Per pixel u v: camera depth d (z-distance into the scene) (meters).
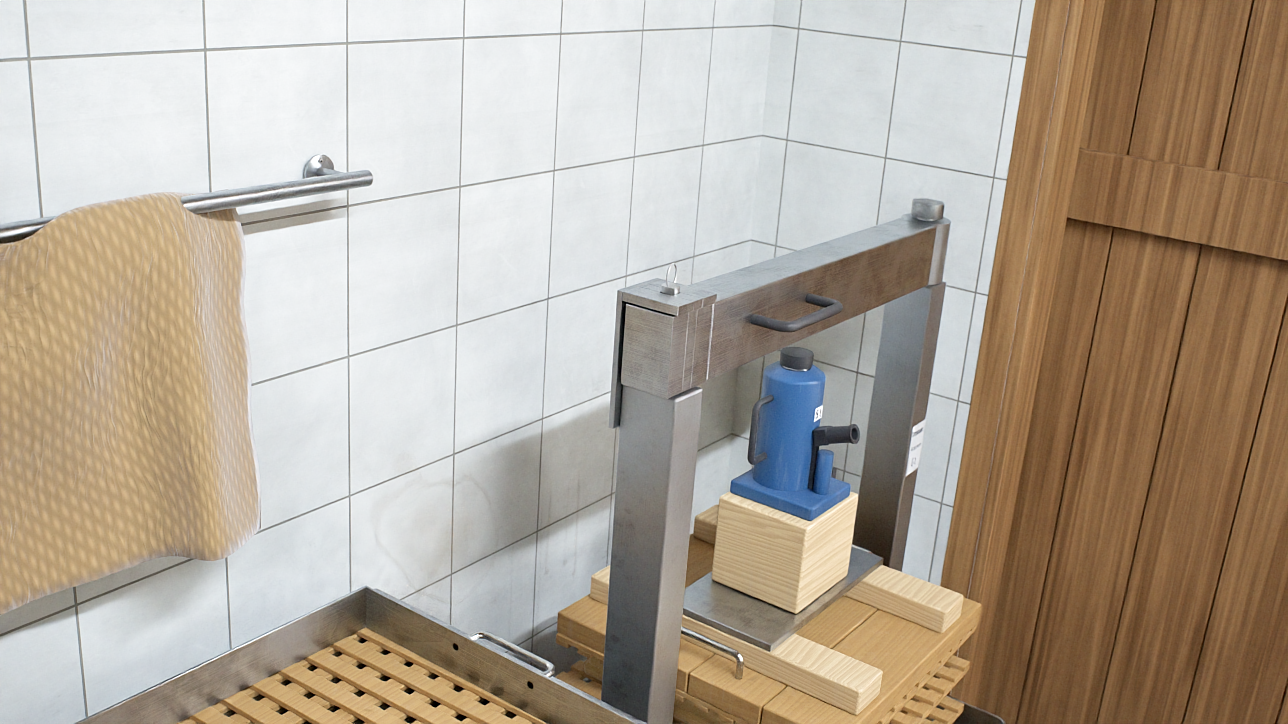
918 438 2.156
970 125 2.116
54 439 1.234
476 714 1.480
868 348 2.326
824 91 2.262
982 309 2.177
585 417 2.125
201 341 1.317
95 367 1.241
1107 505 2.287
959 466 2.270
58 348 1.201
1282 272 2.024
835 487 1.876
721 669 1.783
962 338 2.211
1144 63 2.084
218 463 1.343
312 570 1.697
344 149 1.561
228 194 1.354
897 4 2.143
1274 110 1.978
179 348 1.300
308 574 1.692
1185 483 2.194
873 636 1.895
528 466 2.030
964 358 2.218
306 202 1.533
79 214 1.211
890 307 2.091
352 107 1.554
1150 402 2.199
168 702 1.403
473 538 1.961
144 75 1.317
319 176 1.459
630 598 1.596
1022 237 2.104
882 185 2.236
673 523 1.550
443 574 1.924
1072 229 2.212
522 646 2.143
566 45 1.849
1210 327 2.110
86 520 1.295
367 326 1.667
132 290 1.257
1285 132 1.976
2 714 1.366
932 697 1.949
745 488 1.864
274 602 1.654
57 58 1.236
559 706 1.453
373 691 1.508
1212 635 2.224
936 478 2.303
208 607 1.566
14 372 1.179
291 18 1.448
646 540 1.558
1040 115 2.040
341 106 1.540
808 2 2.240
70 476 1.267
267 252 1.505
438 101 1.669
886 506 2.182
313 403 1.624
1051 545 2.373
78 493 1.281
